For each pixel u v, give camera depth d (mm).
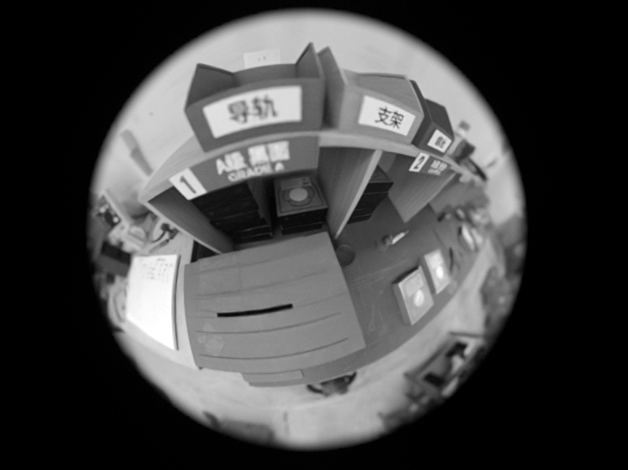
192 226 208
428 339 651
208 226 273
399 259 386
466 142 119
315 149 122
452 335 558
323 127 126
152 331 95
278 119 93
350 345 121
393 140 131
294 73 134
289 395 488
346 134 116
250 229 344
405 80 68
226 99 59
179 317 150
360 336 127
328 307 151
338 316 143
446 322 691
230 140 100
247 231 347
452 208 561
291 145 112
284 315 144
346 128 116
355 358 230
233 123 83
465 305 711
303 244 197
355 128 116
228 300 148
